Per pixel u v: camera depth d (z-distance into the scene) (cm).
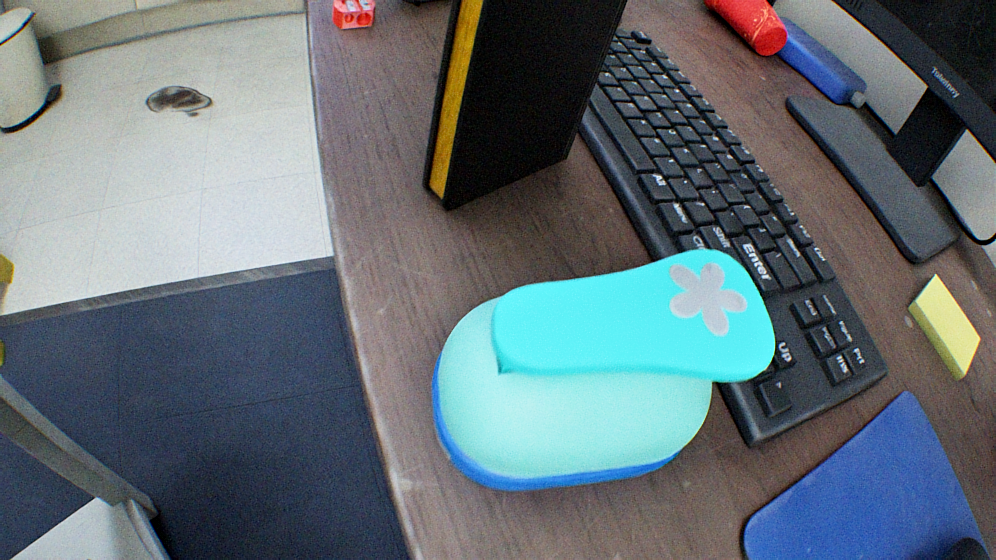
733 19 54.6
